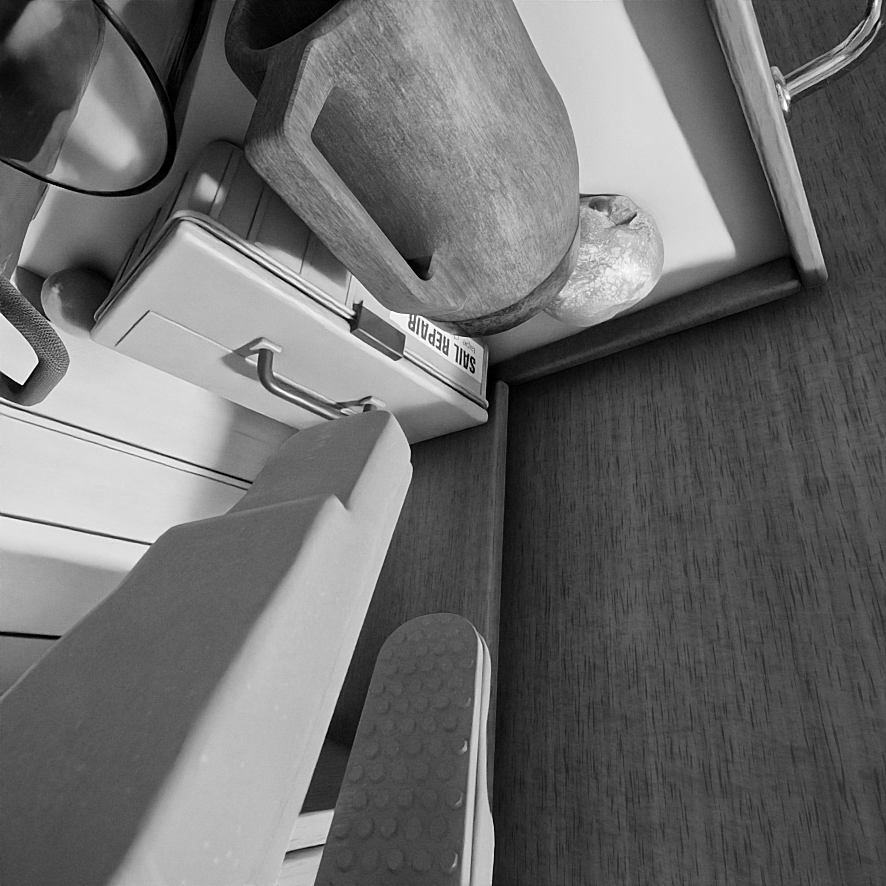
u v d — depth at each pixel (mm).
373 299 393
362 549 61
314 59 161
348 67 168
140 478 510
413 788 83
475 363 480
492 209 217
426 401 447
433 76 178
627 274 333
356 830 80
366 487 69
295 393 391
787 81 274
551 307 368
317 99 162
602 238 325
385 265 198
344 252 194
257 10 210
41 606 431
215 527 60
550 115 218
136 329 379
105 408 500
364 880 74
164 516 520
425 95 181
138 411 523
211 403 583
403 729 93
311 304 345
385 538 71
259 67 177
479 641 107
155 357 416
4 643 409
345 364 401
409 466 88
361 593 59
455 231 221
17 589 422
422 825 78
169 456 541
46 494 451
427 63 174
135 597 52
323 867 77
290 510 57
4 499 428
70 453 471
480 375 482
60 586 444
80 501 468
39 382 286
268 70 168
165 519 520
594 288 338
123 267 396
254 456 609
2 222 208
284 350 390
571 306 355
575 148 241
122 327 382
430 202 212
